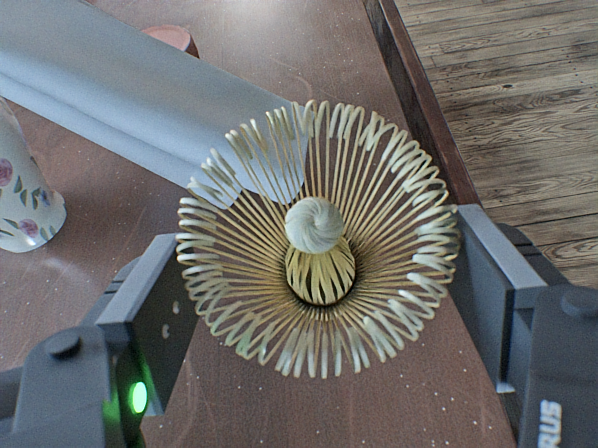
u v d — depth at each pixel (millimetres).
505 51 1536
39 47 254
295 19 490
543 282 71
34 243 347
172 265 97
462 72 1502
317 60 442
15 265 344
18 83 255
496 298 75
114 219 357
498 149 1287
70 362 66
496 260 79
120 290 85
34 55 245
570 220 1122
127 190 374
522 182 1210
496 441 232
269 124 110
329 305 151
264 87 428
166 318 90
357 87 410
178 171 291
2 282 336
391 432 241
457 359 259
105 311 79
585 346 56
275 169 271
